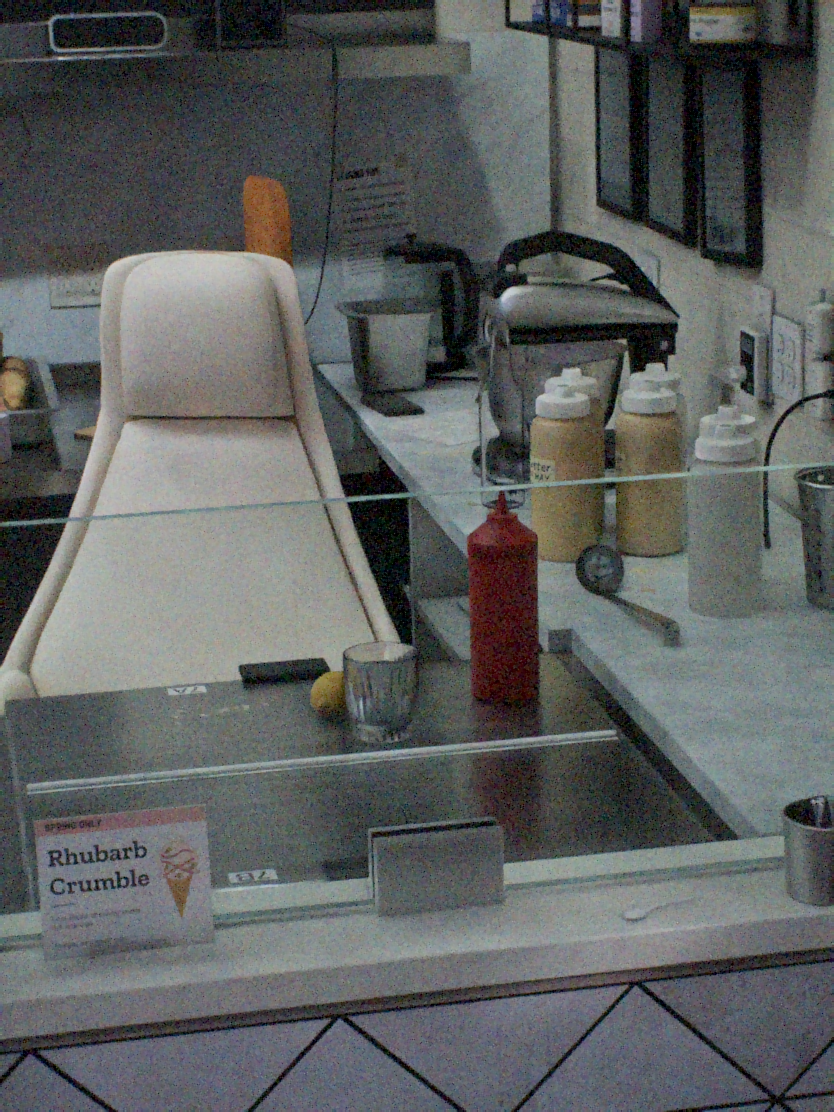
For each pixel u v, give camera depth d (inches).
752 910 85.04
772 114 137.83
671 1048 86.01
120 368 145.67
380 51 169.27
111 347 144.98
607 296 144.46
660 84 156.06
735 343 147.41
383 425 163.44
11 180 177.80
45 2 175.66
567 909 85.55
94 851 82.09
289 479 144.82
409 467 151.63
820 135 130.81
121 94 177.79
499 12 182.46
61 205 178.95
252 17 170.95
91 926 82.40
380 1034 83.67
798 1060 87.13
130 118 178.35
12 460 156.53
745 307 145.06
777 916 84.51
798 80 133.32
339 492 145.04
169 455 145.68
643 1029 85.60
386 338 172.50
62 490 153.85
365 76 169.50
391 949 82.71
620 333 144.89
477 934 83.71
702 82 147.60
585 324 144.52
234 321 141.34
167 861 82.63
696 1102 86.75
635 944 83.60
